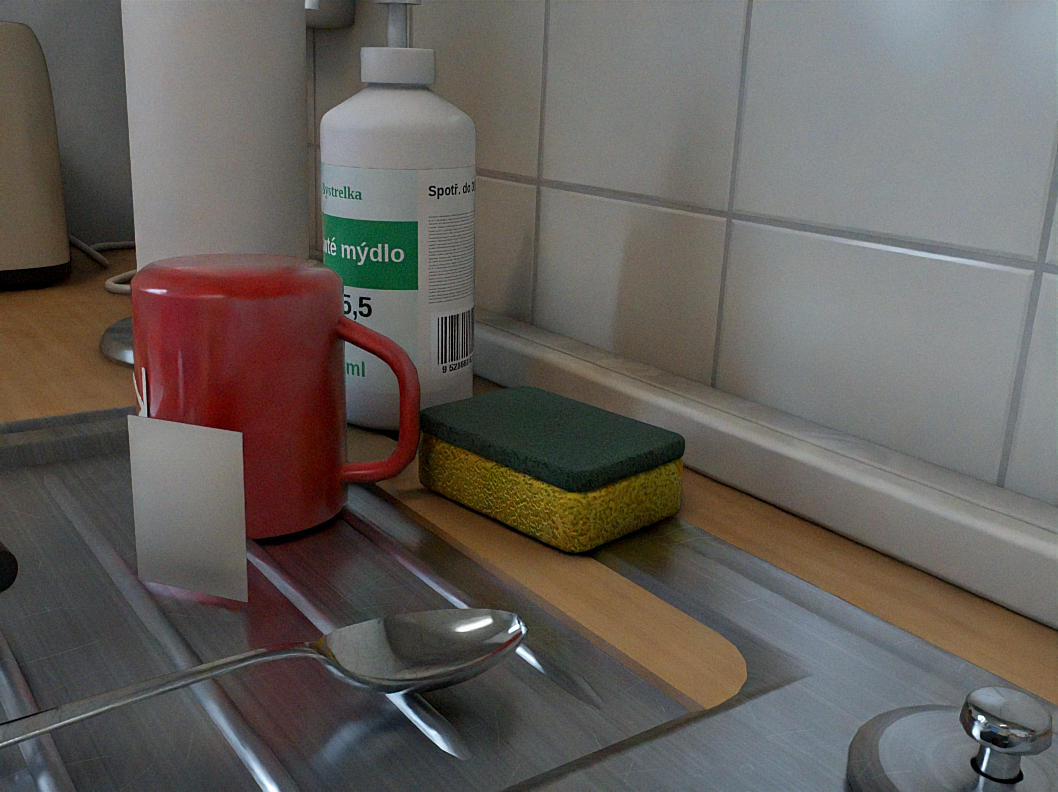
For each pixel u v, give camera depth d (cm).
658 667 31.3
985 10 37.6
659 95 51.5
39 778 25.5
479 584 36.8
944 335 40.6
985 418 39.6
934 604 36.0
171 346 37.2
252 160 58.4
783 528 41.8
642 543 39.2
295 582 35.7
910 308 41.6
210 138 57.2
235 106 57.1
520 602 35.6
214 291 36.6
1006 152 37.6
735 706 29.0
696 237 50.7
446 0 65.6
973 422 40.1
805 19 43.9
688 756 26.7
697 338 51.5
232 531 33.7
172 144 57.4
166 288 36.9
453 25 65.3
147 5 55.8
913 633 34.0
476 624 31.7
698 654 32.1
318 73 81.3
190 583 34.9
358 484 45.3
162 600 34.6
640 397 49.6
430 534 40.7
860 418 44.3
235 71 56.7
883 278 42.5
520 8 59.6
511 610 35.1
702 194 50.0
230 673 30.6
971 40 38.2
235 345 37.0
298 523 39.8
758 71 46.3
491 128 63.4
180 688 29.8
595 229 56.7
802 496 42.3
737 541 40.4
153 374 38.0
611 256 56.0
